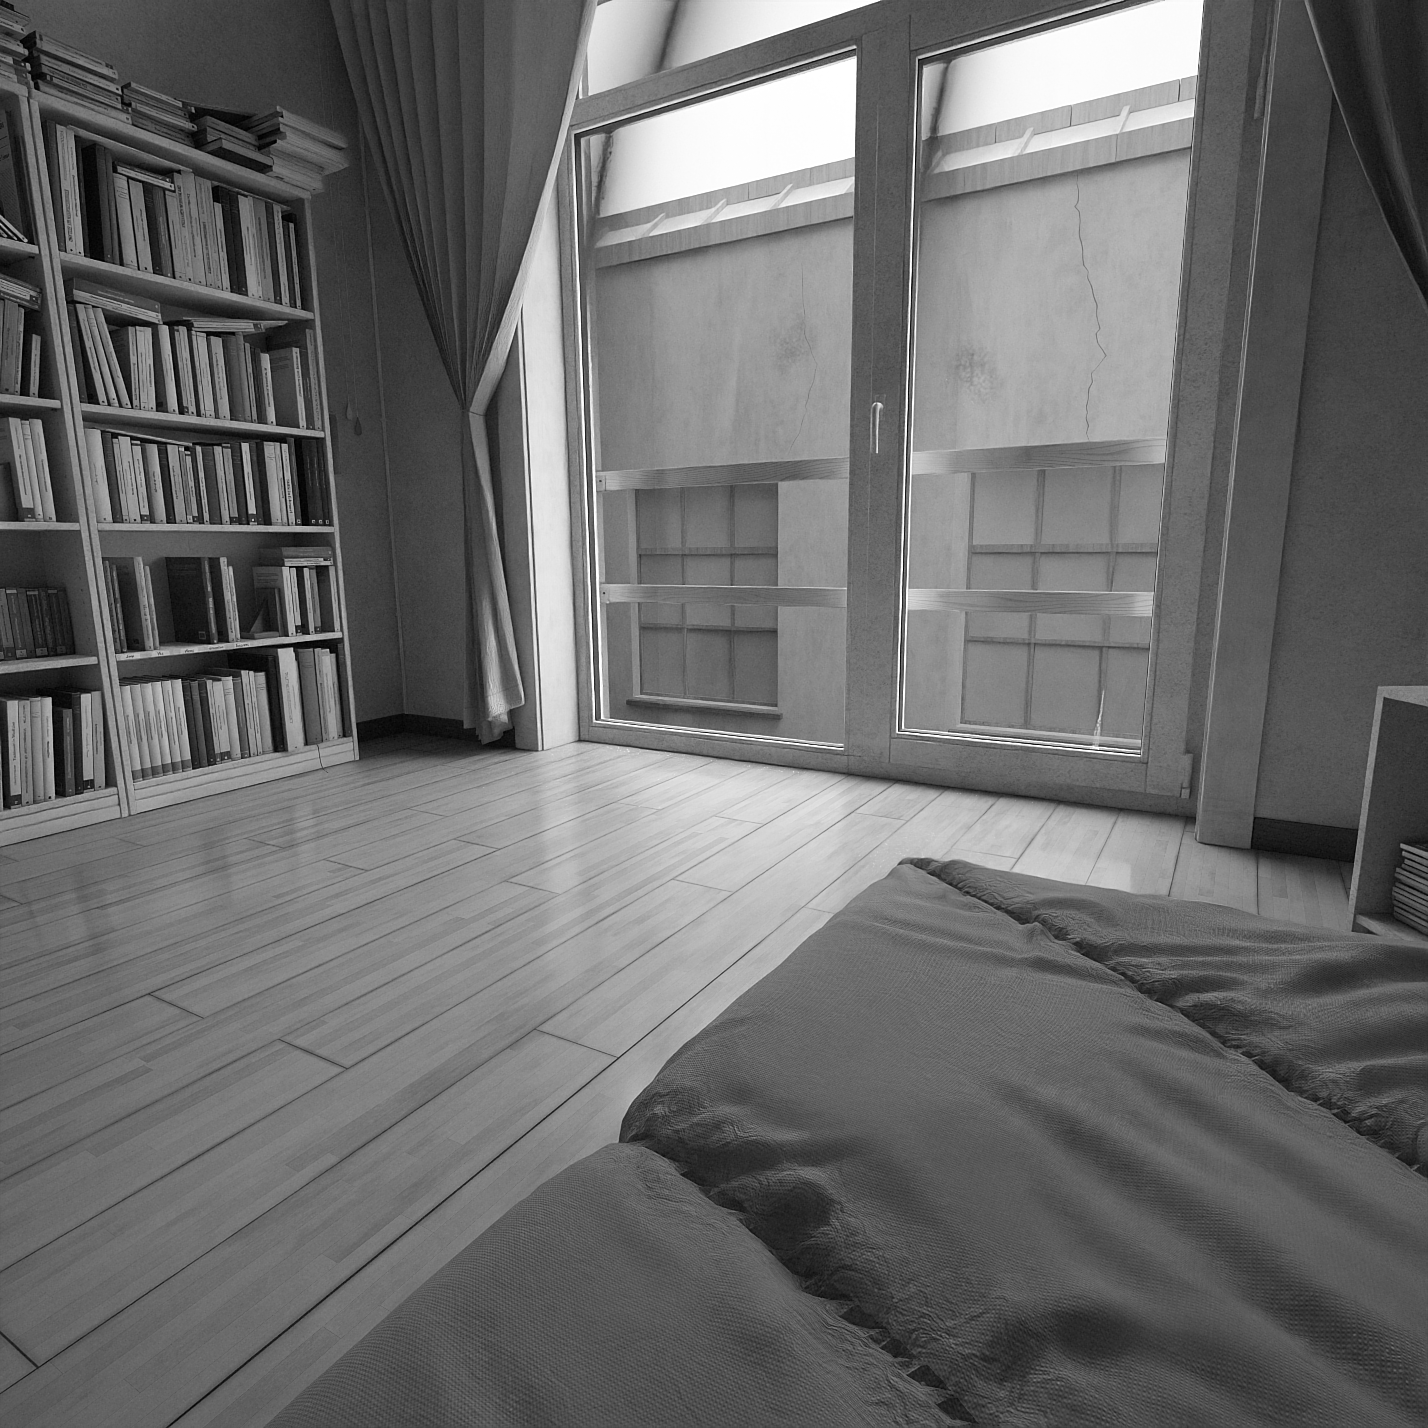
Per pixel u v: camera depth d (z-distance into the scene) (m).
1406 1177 0.457
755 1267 0.379
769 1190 0.438
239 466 2.587
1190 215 2.066
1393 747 1.528
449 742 3.277
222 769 2.614
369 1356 0.342
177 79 2.564
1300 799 2.001
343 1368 0.340
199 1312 0.834
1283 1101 0.514
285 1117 1.120
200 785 2.569
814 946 0.687
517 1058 1.244
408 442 3.205
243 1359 0.785
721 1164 0.459
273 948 1.596
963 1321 0.364
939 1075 0.517
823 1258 0.404
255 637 2.695
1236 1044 0.586
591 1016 1.353
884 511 2.546
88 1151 1.060
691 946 1.587
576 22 2.505
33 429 2.145
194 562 2.538
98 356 2.250
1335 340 1.831
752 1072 0.518
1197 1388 0.330
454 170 2.740
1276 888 1.822
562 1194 0.428
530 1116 1.117
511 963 1.528
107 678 2.325
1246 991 0.624
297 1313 0.832
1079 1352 0.348
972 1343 0.355
